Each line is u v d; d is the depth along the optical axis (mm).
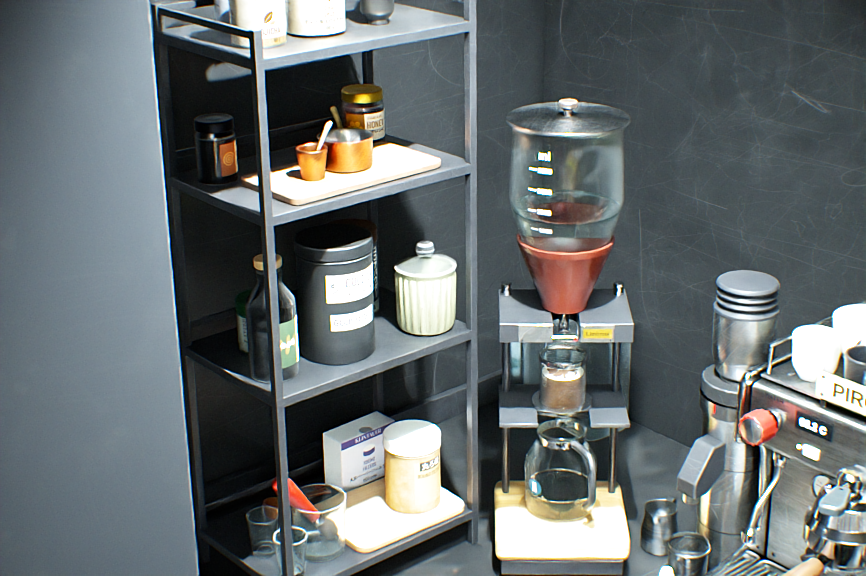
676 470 2385
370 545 2046
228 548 2064
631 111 2374
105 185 1412
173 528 1584
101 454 1495
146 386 1509
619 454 2440
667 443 2475
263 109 1705
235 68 2089
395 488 2116
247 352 1975
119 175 1419
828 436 1754
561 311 1986
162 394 1525
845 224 2102
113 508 1524
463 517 2145
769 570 1954
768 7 2111
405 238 2403
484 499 2303
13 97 1323
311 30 1788
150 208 1453
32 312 1397
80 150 1383
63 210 1389
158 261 1476
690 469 1955
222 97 2088
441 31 1856
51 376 1430
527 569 2086
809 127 2108
